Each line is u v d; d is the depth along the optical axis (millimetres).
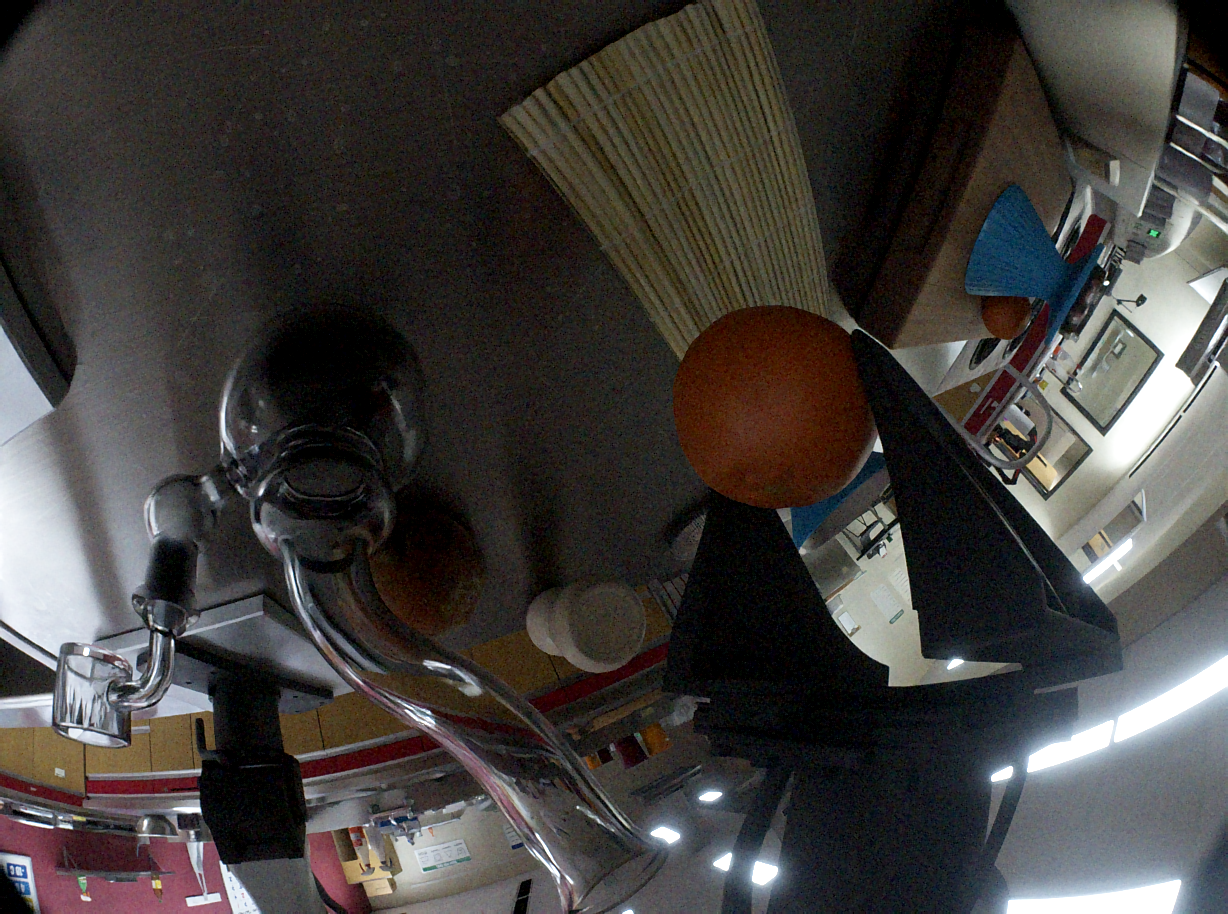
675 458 315
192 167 66
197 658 182
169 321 92
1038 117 136
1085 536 2784
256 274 104
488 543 284
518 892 3795
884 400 73
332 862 3678
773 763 77
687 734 7012
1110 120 89
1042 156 173
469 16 77
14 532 69
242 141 72
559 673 1551
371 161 100
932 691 75
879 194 202
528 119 104
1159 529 1328
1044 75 110
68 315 61
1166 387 1875
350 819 1312
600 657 261
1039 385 2069
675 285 184
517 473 245
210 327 104
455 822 5274
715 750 94
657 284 180
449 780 1589
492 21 81
